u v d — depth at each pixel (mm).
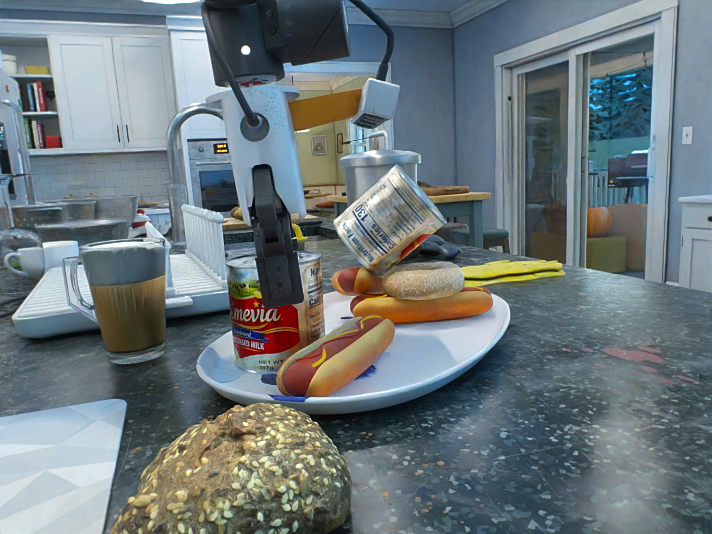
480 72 5700
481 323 541
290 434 263
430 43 6016
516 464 298
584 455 303
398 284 529
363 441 332
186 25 4503
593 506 258
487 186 5813
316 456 256
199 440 265
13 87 3278
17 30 4356
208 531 225
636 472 284
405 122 6047
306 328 438
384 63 426
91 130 4658
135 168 5128
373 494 277
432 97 6119
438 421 353
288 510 232
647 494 265
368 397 349
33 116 4649
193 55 4592
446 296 533
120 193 5114
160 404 403
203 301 646
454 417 357
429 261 962
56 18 4739
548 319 568
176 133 1362
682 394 373
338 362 375
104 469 310
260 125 392
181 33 4527
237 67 405
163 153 5196
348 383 394
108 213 1639
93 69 4597
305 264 432
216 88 4695
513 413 359
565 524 246
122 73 4672
